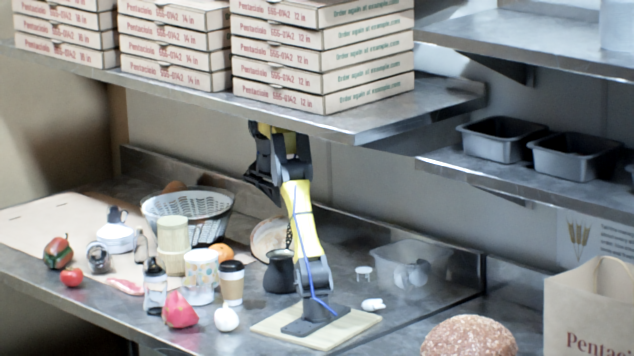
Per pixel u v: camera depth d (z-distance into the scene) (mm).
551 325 3212
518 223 3947
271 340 3790
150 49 4157
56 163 5044
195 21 3985
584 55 3313
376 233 4275
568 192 3424
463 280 4075
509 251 3991
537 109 3817
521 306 3939
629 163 3607
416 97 3907
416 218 4209
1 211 4773
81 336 5248
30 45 4518
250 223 4601
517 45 3421
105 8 4255
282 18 3784
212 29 3977
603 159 3499
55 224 4642
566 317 3180
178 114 4869
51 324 5156
